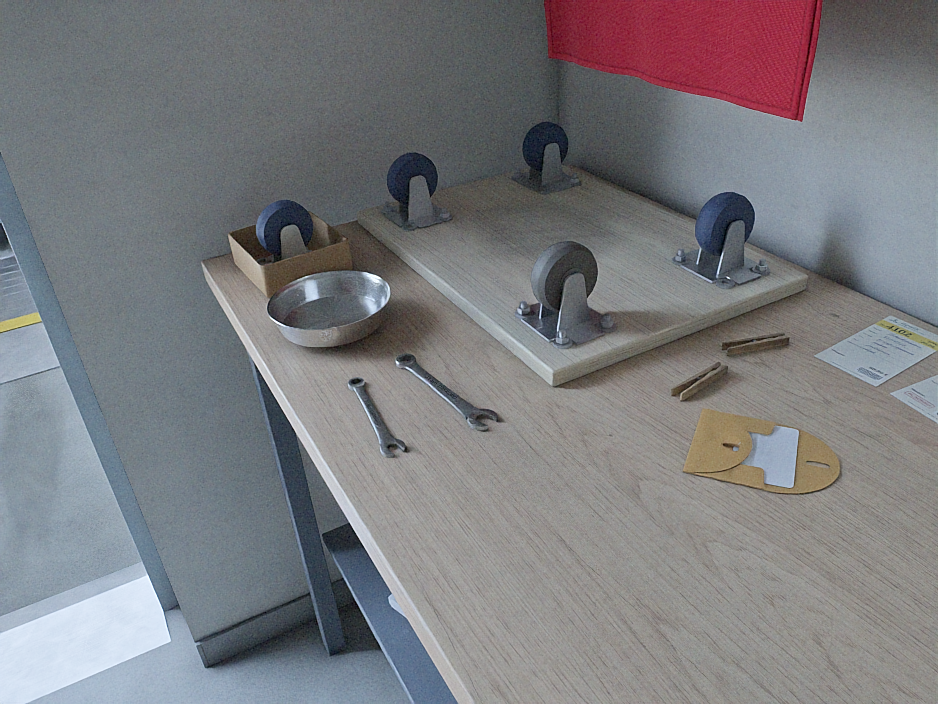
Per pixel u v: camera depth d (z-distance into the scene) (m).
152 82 1.074
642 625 0.557
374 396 0.826
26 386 2.588
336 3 1.146
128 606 1.748
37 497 2.099
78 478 2.156
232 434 1.392
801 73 0.753
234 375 1.341
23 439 2.332
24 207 1.066
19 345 2.770
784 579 0.583
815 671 0.516
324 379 0.860
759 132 1.023
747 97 0.820
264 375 0.918
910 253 0.883
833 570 0.586
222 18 1.081
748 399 0.776
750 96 0.816
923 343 0.838
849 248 0.954
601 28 0.988
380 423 0.777
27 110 1.016
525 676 0.529
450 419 0.782
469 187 1.284
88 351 1.199
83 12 0.997
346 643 1.631
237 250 1.088
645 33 0.919
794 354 0.839
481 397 0.811
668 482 0.682
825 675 0.512
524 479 0.699
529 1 1.294
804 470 0.681
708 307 0.896
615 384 0.814
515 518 0.658
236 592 1.562
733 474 0.681
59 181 1.073
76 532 1.972
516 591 0.591
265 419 1.300
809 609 0.558
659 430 0.744
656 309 0.900
